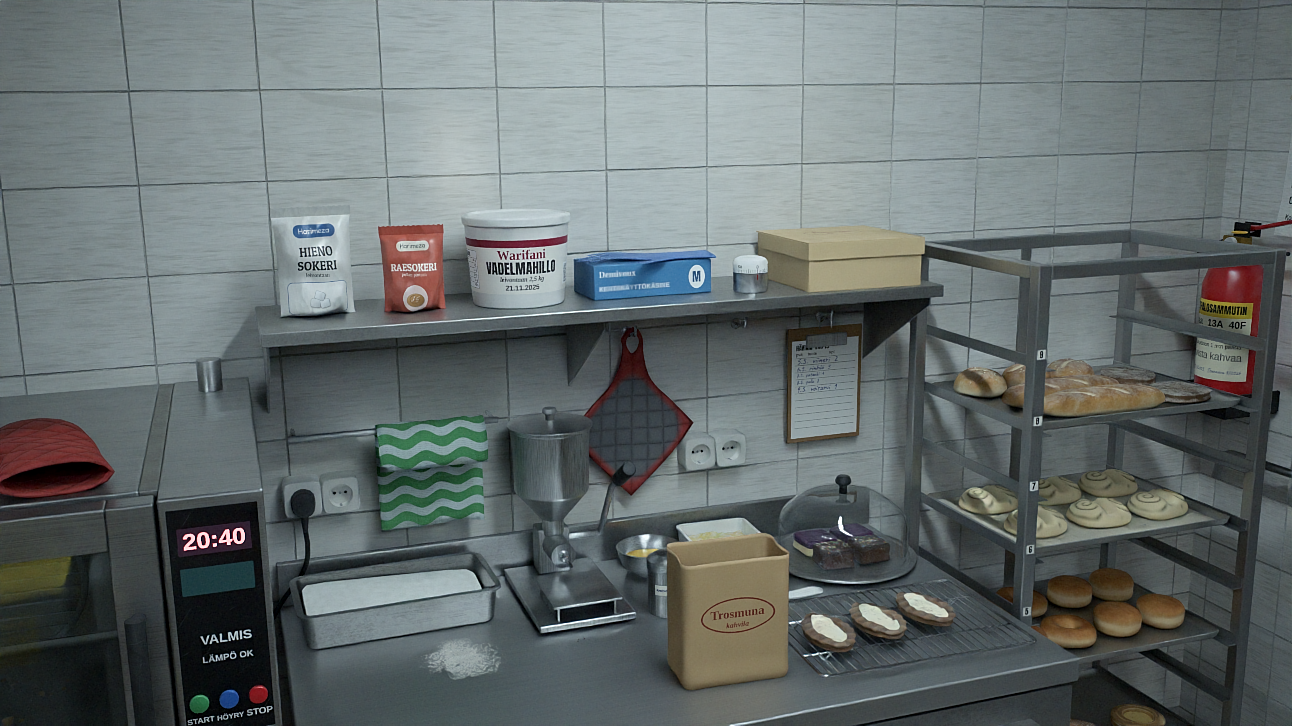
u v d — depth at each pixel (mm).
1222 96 2641
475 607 2047
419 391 2176
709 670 1817
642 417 2291
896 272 2163
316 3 1992
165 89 1942
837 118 2345
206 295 2024
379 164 2076
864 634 1999
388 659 1933
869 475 2529
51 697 1636
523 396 2243
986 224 2505
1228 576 2294
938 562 2385
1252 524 2241
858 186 2389
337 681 1862
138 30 1913
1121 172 2592
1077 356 2648
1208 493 2808
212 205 2000
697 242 2299
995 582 2695
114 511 1377
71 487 1429
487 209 2153
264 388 2085
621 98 2195
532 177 2169
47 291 1943
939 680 1838
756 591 1813
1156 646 2268
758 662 1838
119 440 1642
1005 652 1928
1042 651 1930
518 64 2121
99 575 1843
